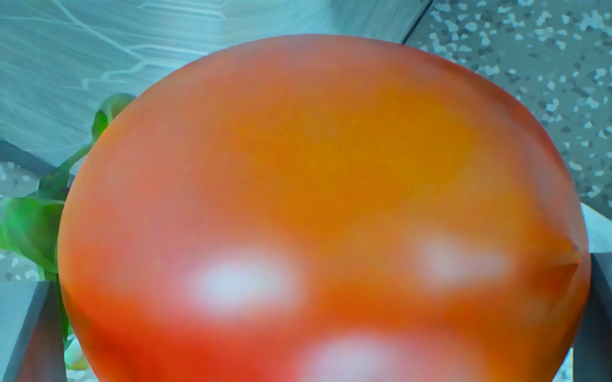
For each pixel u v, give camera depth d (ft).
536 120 0.614
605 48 1.570
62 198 0.759
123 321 0.624
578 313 0.607
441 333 0.571
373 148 0.575
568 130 1.528
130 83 1.291
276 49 0.629
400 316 0.567
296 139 0.585
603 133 1.526
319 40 0.632
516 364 0.589
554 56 1.566
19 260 1.468
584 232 0.606
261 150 0.589
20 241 0.707
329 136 0.582
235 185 0.588
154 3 1.196
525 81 1.553
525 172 0.582
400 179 0.569
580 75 1.556
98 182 0.642
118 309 0.625
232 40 1.224
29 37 1.300
